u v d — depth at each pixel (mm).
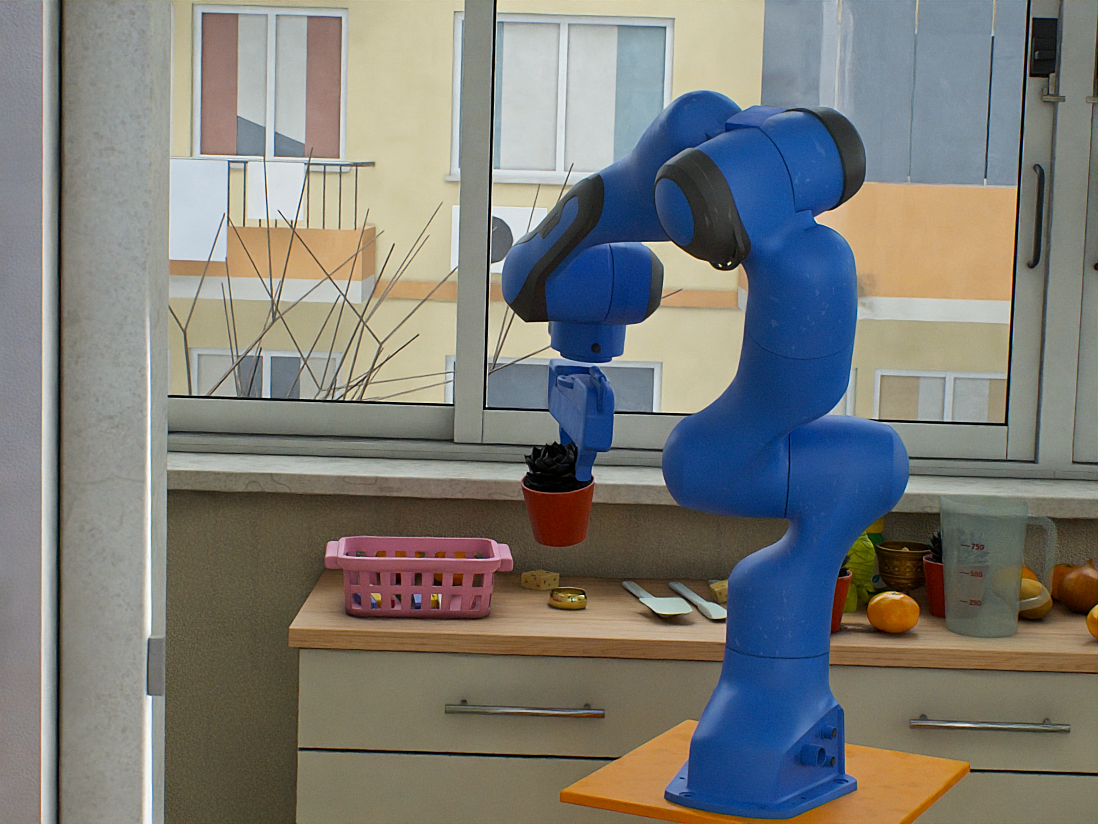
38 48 1355
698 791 2206
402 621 2773
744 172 2048
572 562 3115
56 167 1401
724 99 2164
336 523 3111
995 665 2714
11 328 1375
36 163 1363
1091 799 2742
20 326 1375
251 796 3158
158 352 1449
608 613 2860
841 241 2077
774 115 2123
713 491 2230
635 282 2430
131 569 1433
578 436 2519
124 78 1397
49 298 1393
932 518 3103
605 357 2541
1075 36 3094
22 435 1383
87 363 1418
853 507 2226
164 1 1432
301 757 2745
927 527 3104
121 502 1428
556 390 2646
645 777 2290
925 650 2712
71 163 1403
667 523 3107
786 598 2233
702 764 2205
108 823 1453
